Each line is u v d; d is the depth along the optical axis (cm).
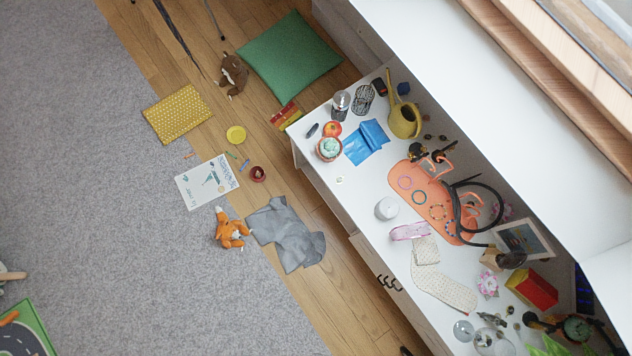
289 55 184.5
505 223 106.4
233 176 178.0
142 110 186.6
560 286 108.6
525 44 58.9
